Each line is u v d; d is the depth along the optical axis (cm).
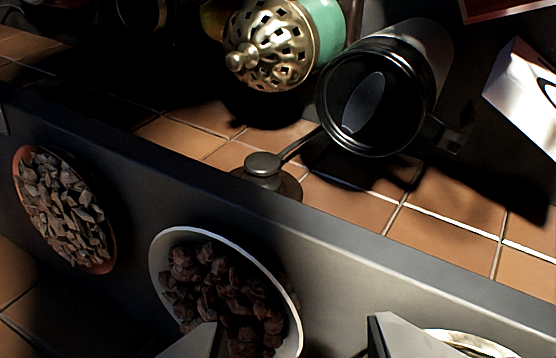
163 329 29.9
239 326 21.5
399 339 10.0
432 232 42.2
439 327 17.9
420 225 42.9
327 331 21.5
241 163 48.8
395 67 32.2
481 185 49.5
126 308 31.1
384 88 33.4
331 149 53.6
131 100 58.7
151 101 58.9
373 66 33.0
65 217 24.8
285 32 39.2
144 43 64.5
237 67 38.7
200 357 10.0
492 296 17.0
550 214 46.0
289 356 21.6
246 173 42.4
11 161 29.4
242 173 45.2
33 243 34.2
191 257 20.6
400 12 46.3
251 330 20.5
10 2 77.2
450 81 47.2
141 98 59.4
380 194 46.8
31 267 34.7
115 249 25.6
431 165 52.0
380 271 18.0
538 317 16.3
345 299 19.8
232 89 62.1
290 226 19.5
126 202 24.6
